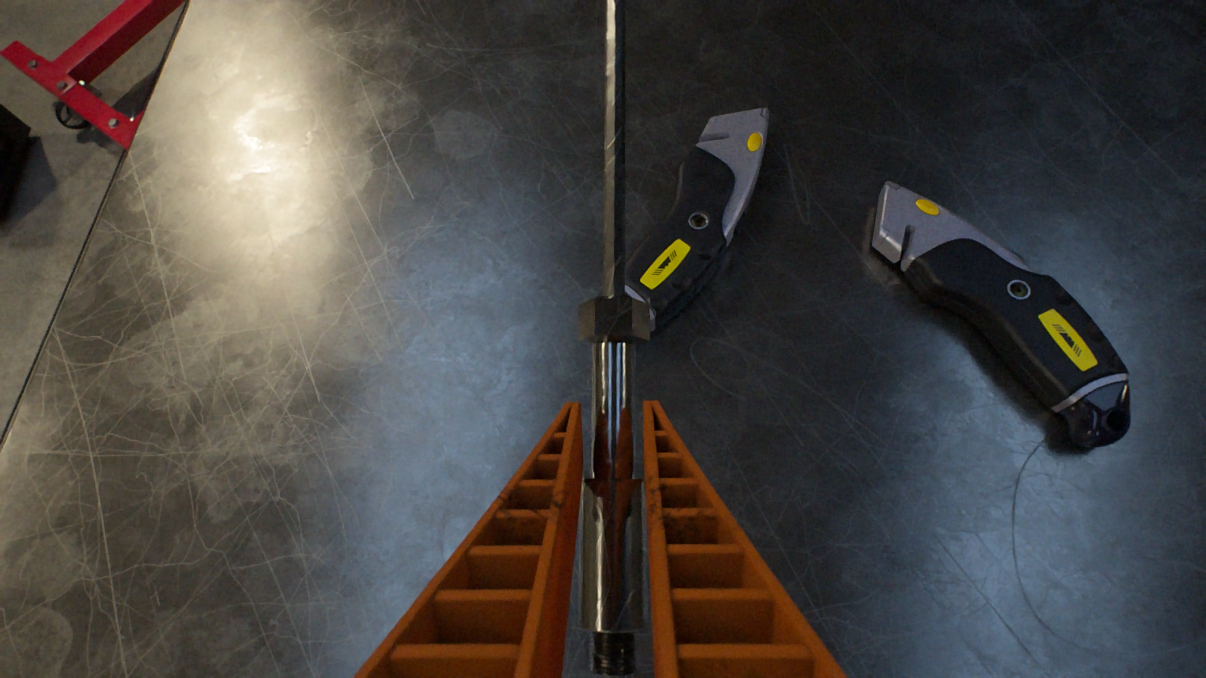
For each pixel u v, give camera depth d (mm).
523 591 109
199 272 429
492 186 435
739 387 376
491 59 471
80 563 370
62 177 1617
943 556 338
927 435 359
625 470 188
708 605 106
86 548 373
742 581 119
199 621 354
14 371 1445
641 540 185
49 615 362
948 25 451
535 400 382
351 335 405
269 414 392
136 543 371
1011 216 399
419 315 406
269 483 377
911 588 334
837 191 414
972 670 320
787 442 363
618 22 212
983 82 433
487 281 411
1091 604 325
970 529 341
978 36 446
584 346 391
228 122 469
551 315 400
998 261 365
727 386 376
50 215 1580
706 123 439
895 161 418
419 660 96
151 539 372
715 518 130
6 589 368
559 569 127
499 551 120
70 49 1577
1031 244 392
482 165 441
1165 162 404
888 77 440
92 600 363
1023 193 404
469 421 381
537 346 394
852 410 366
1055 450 351
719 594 107
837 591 336
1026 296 357
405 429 382
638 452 367
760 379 376
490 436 377
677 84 451
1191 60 427
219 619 354
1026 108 424
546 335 396
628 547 182
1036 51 438
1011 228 396
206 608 356
